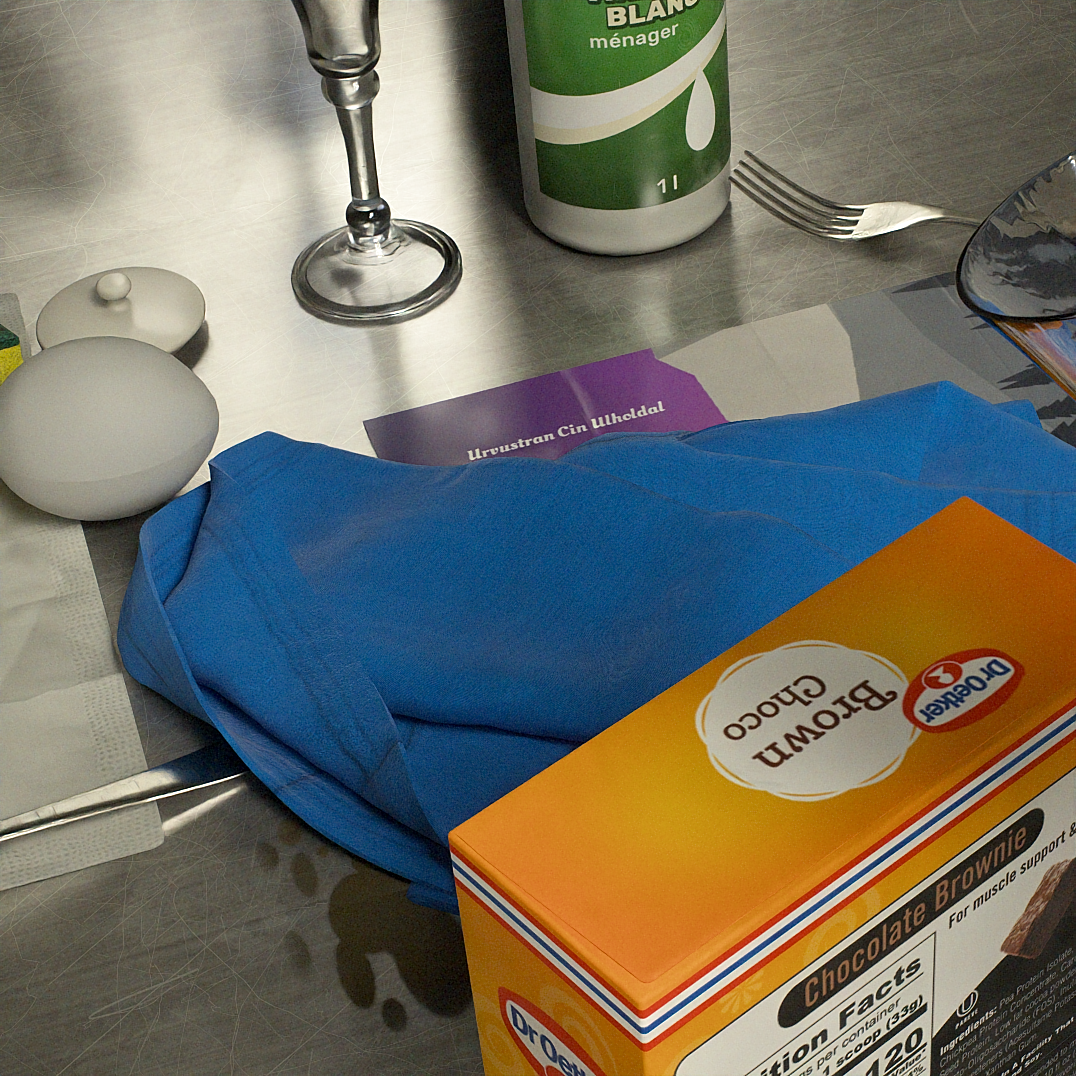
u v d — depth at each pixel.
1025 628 0.542
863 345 0.921
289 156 1.020
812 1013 0.520
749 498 0.825
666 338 0.936
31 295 0.992
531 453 0.890
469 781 0.762
